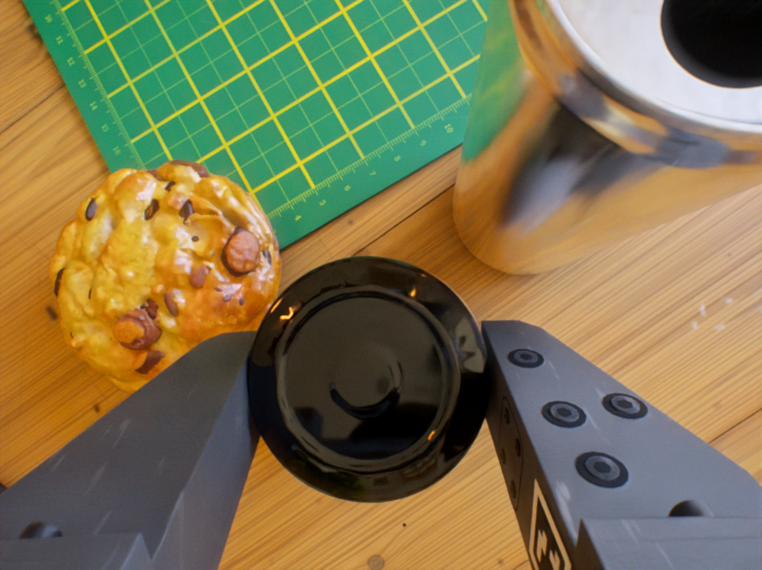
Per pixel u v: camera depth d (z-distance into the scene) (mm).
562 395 104
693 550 63
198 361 124
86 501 84
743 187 70
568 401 102
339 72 220
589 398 103
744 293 199
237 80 225
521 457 99
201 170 200
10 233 236
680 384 199
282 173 220
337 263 123
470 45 214
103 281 188
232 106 225
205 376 118
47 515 82
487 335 128
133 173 200
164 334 191
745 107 58
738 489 80
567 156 74
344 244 218
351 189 216
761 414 195
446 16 216
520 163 90
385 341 119
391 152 215
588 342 204
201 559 91
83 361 228
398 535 207
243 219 196
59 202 234
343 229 218
